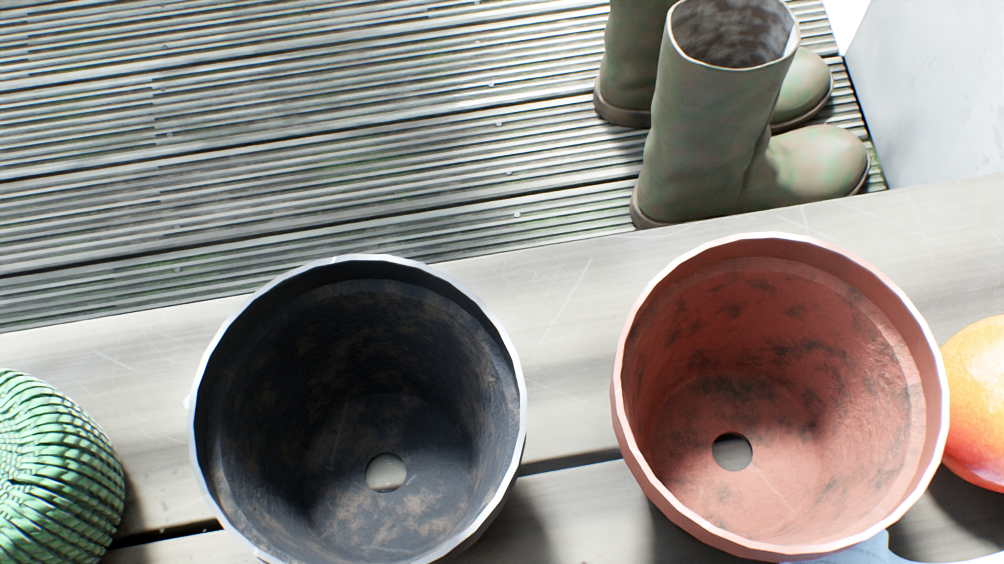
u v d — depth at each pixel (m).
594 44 1.457
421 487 0.426
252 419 0.390
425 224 1.357
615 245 0.469
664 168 1.200
